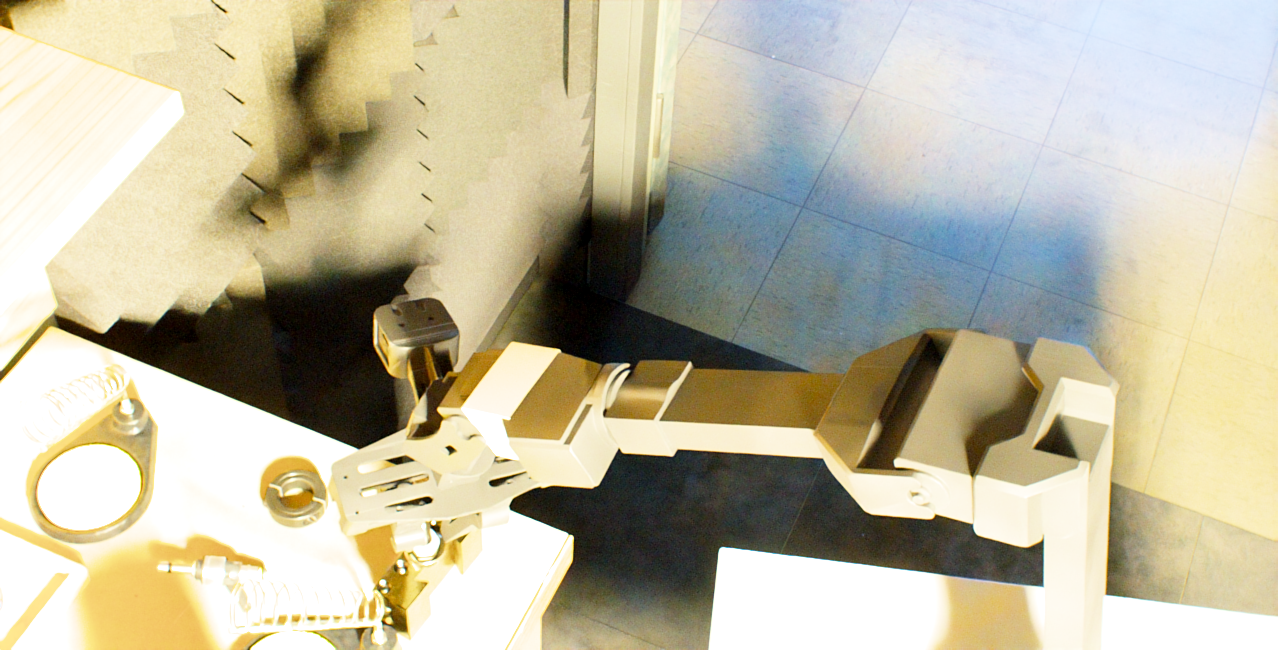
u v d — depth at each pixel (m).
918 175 2.682
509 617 1.187
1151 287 2.553
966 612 1.206
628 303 2.482
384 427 2.069
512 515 1.241
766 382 0.872
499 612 1.189
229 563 1.184
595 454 0.910
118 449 1.253
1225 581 2.220
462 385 0.974
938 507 0.782
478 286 2.188
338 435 1.927
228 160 1.468
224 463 1.258
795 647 1.181
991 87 2.824
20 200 0.930
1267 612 2.193
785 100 2.779
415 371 1.064
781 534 2.233
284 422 1.285
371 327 1.881
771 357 2.425
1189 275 2.572
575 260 2.450
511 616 1.187
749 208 2.618
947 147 2.727
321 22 1.521
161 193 1.375
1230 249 2.612
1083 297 2.533
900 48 2.877
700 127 2.728
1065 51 2.892
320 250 1.684
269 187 1.551
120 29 1.232
